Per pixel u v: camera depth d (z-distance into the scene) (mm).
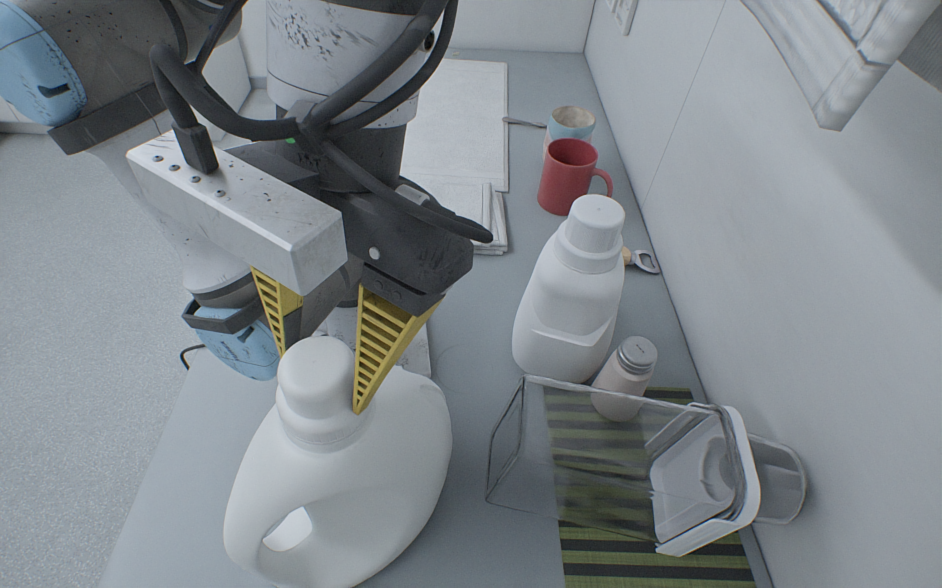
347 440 319
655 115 810
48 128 2514
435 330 674
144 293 1870
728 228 588
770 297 508
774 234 505
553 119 841
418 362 624
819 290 442
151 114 344
